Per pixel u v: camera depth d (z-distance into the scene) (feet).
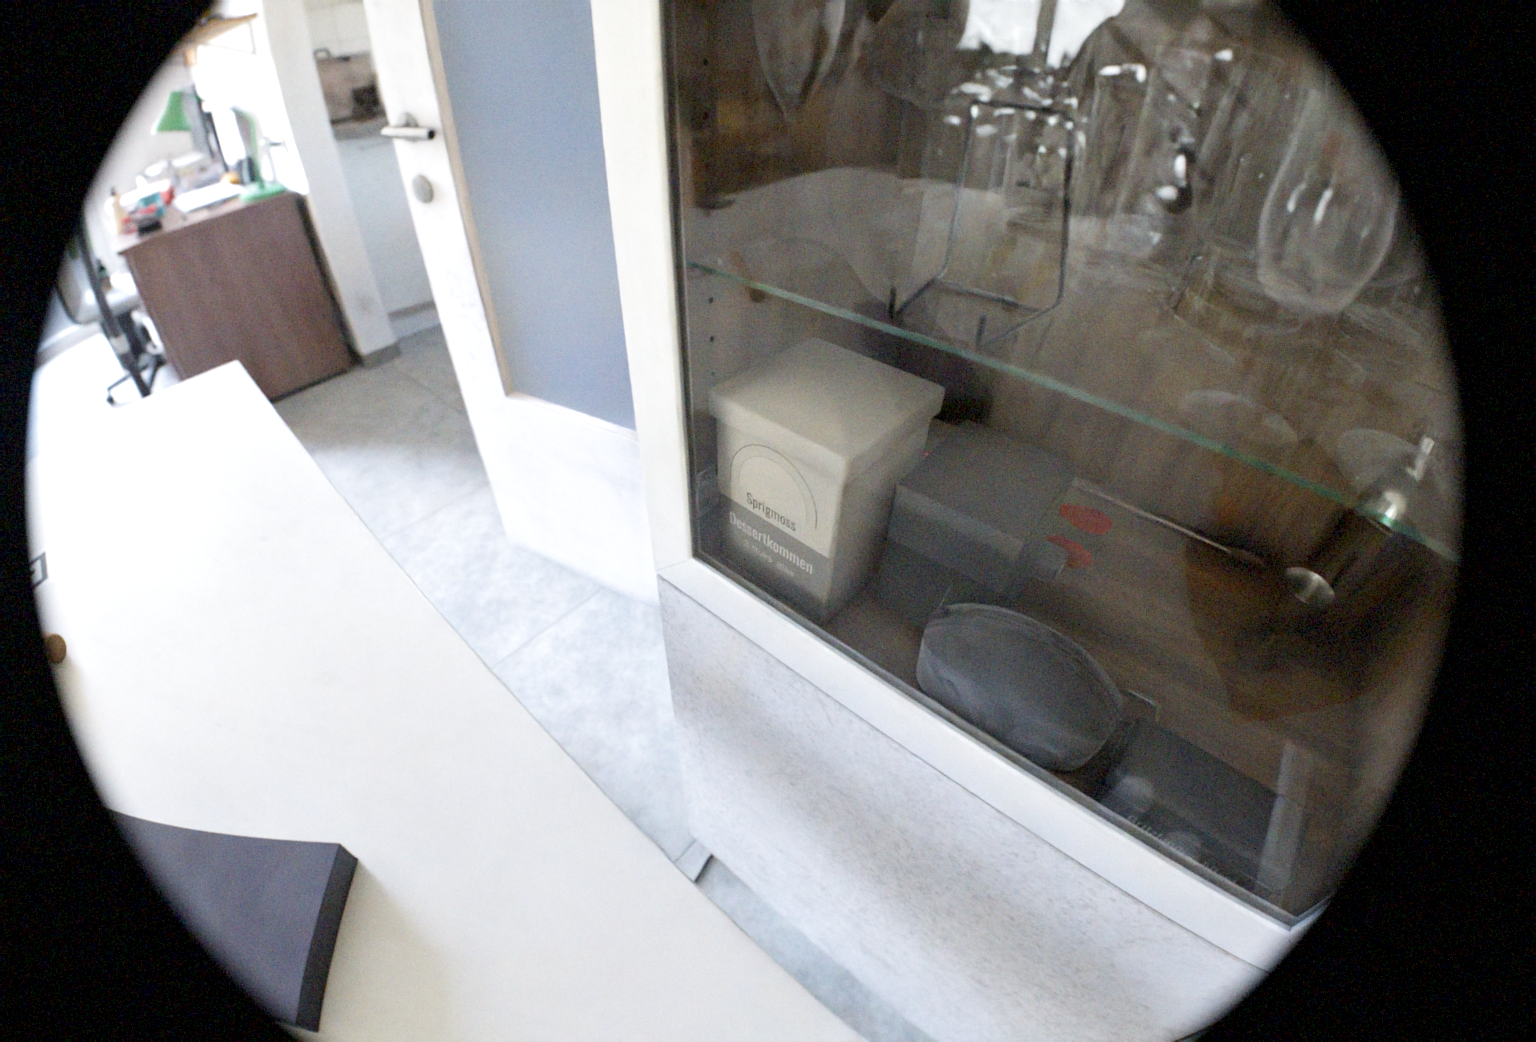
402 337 8.896
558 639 4.755
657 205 1.167
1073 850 1.263
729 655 1.892
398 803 1.216
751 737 2.085
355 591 1.667
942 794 1.495
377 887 1.081
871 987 2.660
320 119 6.388
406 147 3.429
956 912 1.753
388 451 6.664
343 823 1.173
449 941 1.018
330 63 6.866
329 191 6.822
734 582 1.697
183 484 2.027
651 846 1.173
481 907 1.069
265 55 5.779
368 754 1.297
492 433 4.673
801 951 3.136
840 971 3.055
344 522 1.888
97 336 9.481
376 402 7.470
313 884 1.000
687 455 1.544
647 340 1.393
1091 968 1.436
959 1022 2.205
